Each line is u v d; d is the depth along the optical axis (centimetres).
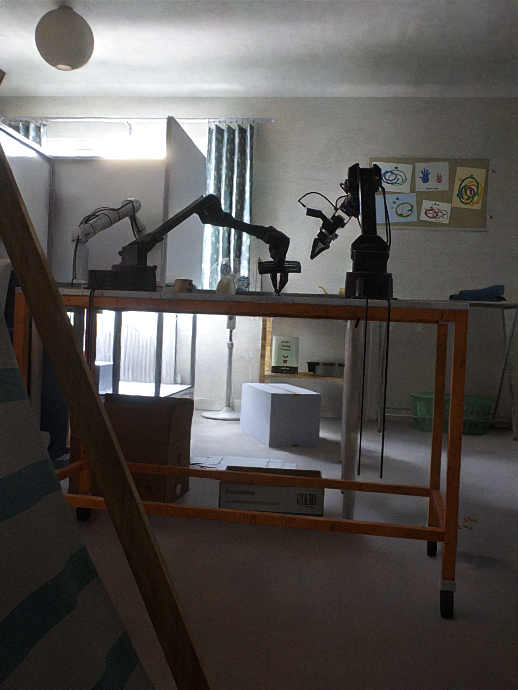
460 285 502.0
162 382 521.8
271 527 224.2
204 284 518.1
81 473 220.6
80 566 82.1
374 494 276.1
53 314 90.5
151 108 527.9
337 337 513.7
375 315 159.9
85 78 514.5
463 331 156.2
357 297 164.8
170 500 246.3
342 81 497.4
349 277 180.1
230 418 472.3
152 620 89.6
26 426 81.6
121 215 416.6
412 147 504.4
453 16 388.6
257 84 510.7
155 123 527.8
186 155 421.8
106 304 171.8
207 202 207.5
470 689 126.8
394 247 507.3
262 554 197.1
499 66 457.3
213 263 513.3
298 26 410.2
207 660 133.4
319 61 462.2
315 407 380.7
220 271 479.2
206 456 340.5
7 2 395.5
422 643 144.8
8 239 91.1
